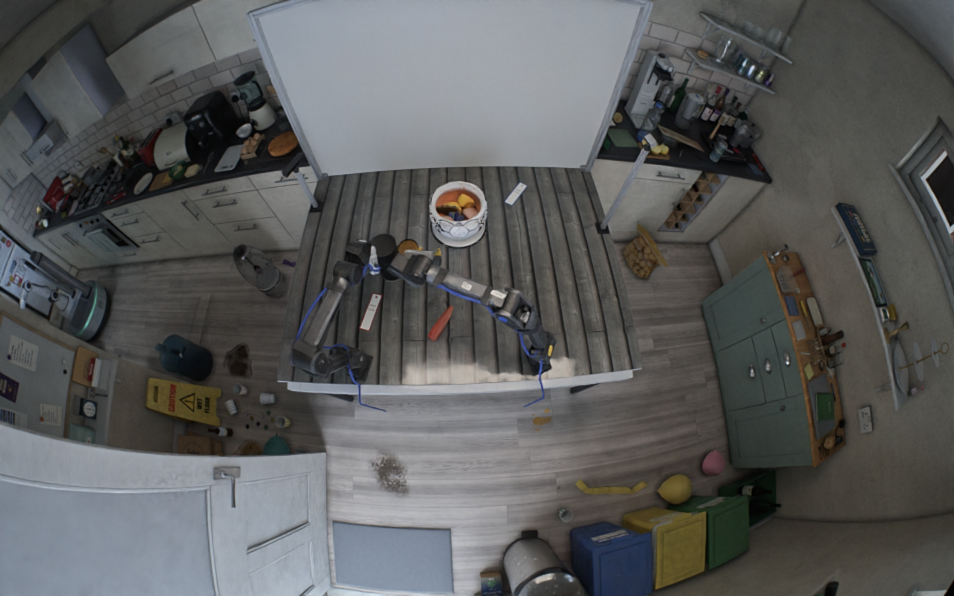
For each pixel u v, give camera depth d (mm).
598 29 932
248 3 909
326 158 1473
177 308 2106
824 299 1246
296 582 1024
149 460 512
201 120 1431
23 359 492
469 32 968
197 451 1516
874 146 733
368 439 1780
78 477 267
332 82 1101
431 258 1009
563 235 1427
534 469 1717
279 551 983
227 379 1885
